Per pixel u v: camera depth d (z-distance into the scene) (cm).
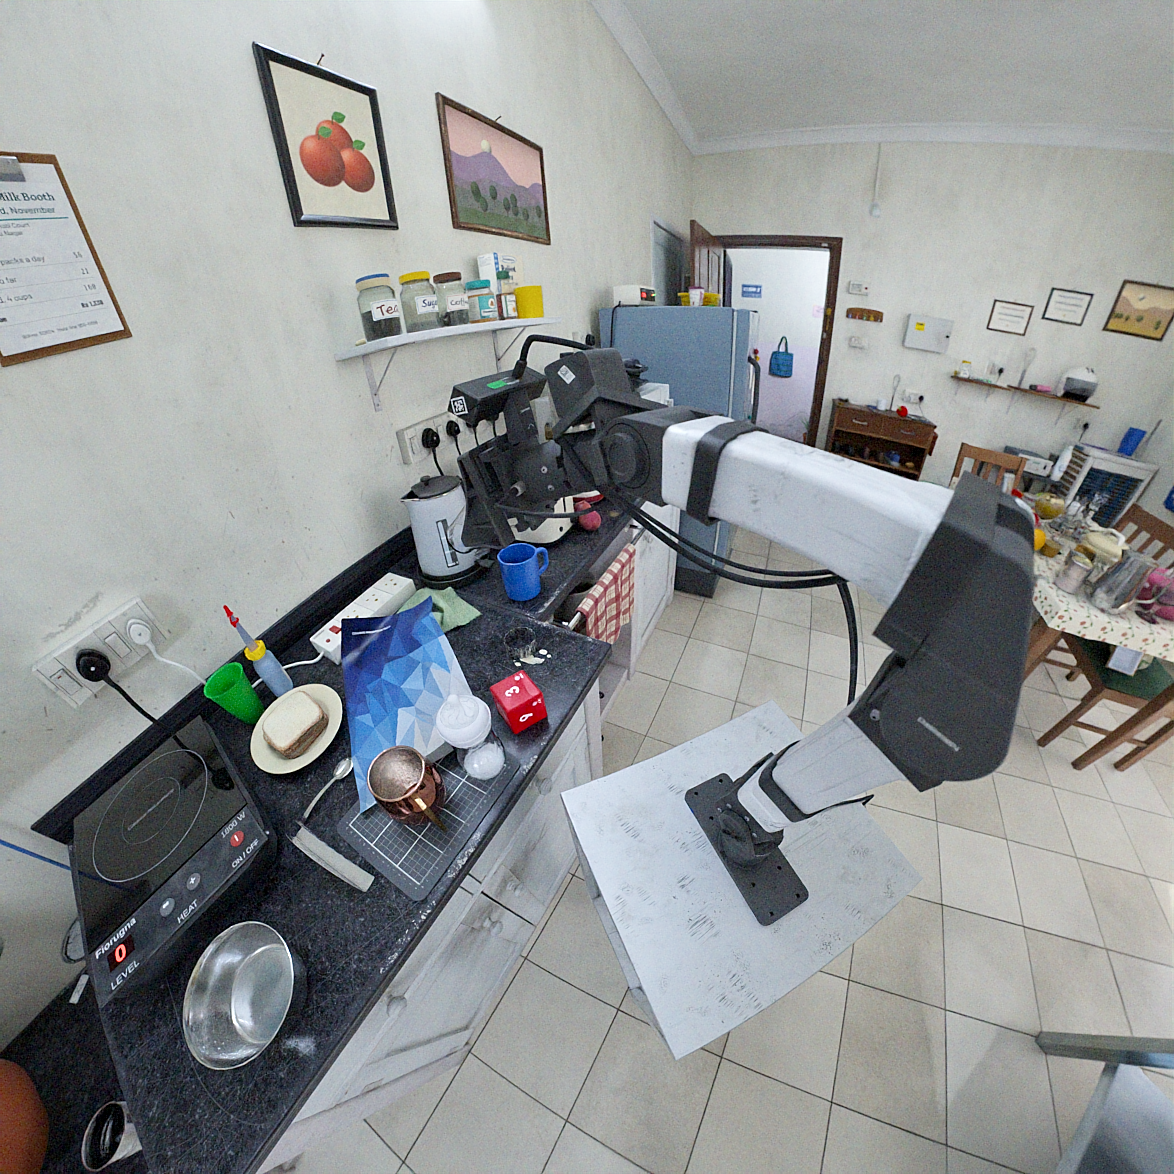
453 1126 52.1
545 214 104.0
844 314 231.1
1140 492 147.6
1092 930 57.5
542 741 55.2
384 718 59.2
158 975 23.8
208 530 54.4
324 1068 22.5
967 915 72.9
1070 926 60.5
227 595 60.1
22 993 26.9
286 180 43.1
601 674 164.1
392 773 46.8
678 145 181.8
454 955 50.5
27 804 31.2
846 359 250.4
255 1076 20.3
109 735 42.3
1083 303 137.5
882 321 218.4
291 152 41.6
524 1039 68.7
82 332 29.5
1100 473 167.1
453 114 62.4
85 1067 25.0
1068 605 74.4
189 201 34.0
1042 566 90.3
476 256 88.9
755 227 222.8
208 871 32.0
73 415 31.9
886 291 205.3
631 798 48.2
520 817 59.4
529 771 51.5
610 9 83.9
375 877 38.8
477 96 65.4
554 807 76.1
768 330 375.8
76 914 35.6
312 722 53.8
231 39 27.1
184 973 26.2
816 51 97.4
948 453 243.8
